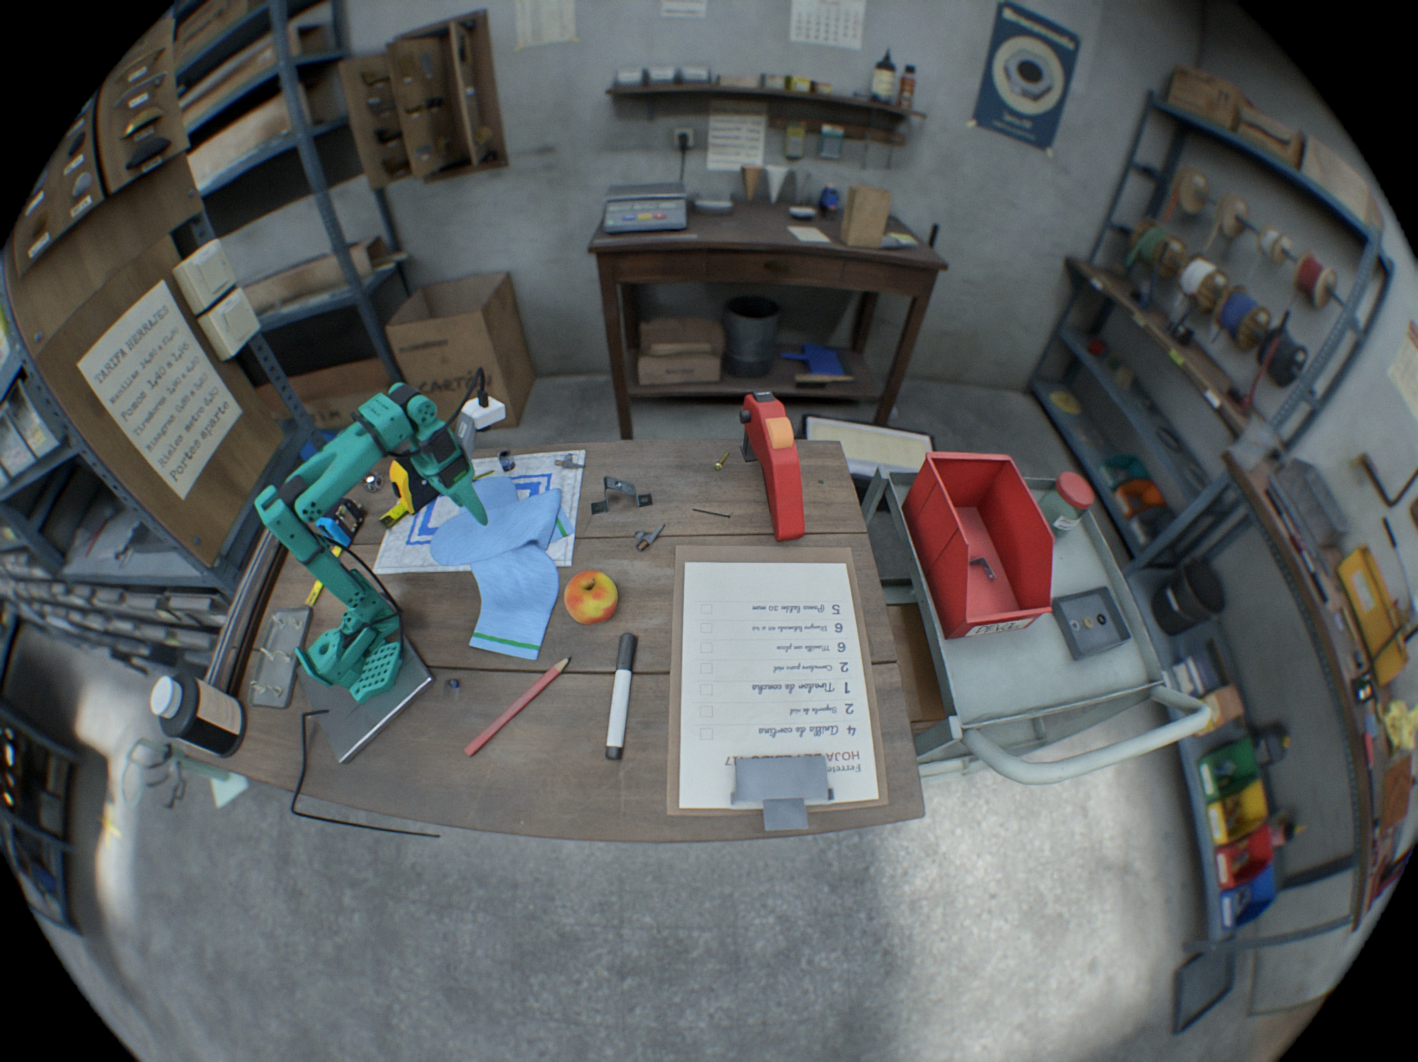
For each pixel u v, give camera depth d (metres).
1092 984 0.775
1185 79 0.599
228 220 1.174
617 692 0.476
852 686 0.493
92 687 1.098
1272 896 0.555
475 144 1.110
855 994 0.884
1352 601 0.559
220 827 0.960
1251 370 1.035
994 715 0.532
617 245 1.275
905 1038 0.789
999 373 2.280
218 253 0.389
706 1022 0.851
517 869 1.072
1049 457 2.061
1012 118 1.159
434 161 1.162
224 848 0.921
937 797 1.200
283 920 0.842
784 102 1.246
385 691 0.461
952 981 0.875
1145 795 1.116
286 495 0.310
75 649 1.180
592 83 1.156
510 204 1.523
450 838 1.101
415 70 0.861
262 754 0.408
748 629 0.531
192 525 0.462
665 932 0.999
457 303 1.856
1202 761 0.972
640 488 0.656
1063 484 0.646
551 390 2.220
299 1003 0.685
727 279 1.418
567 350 2.165
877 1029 0.815
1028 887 1.010
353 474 0.339
